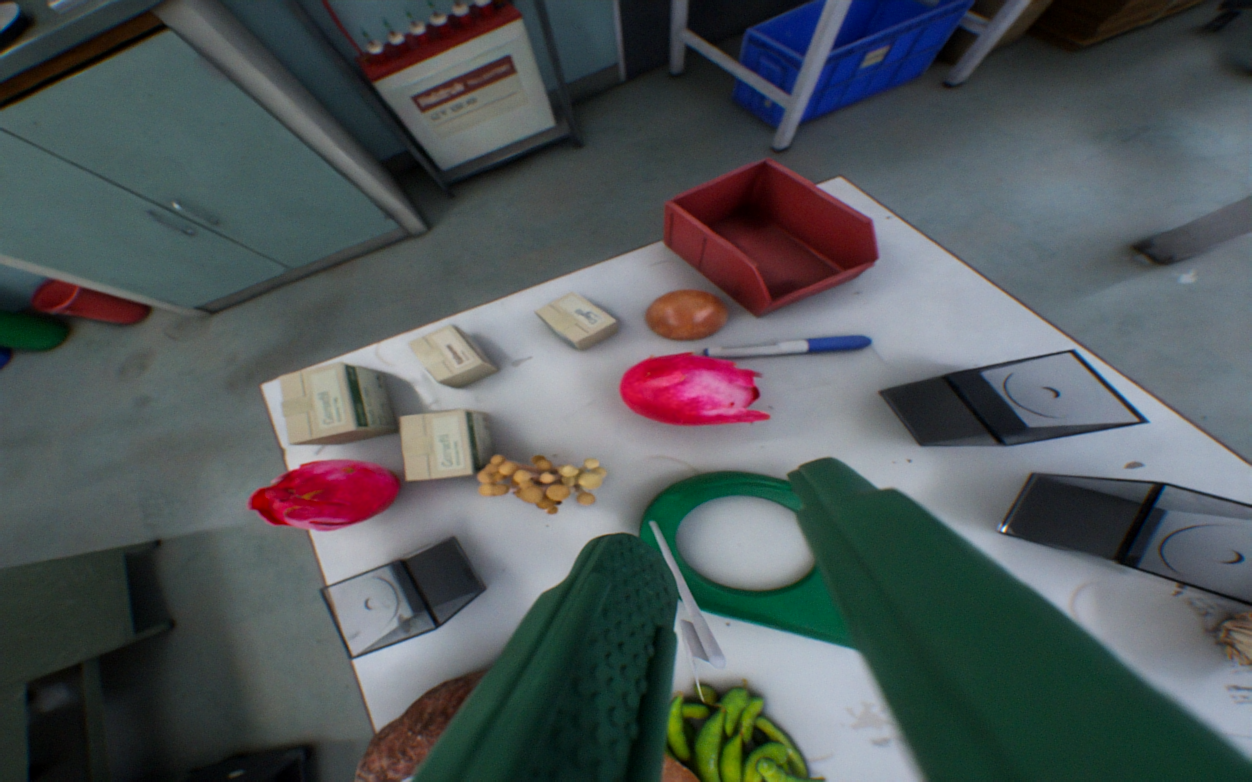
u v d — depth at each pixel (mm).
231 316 1574
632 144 1422
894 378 324
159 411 1496
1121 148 1067
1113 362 922
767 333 357
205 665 1149
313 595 1147
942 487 294
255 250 1323
